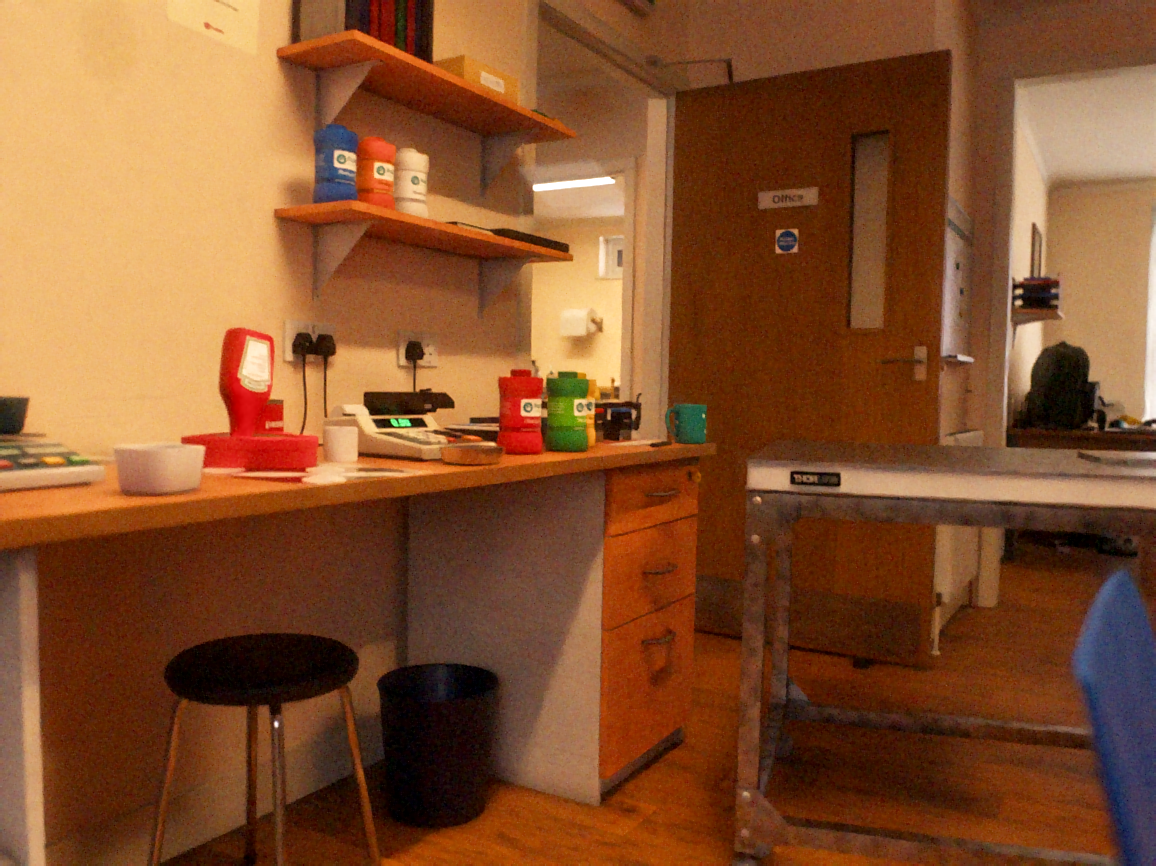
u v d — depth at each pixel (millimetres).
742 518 3469
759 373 3415
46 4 1523
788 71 3459
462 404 2539
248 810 1751
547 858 1836
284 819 1446
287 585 2038
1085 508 1595
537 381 1872
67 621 1610
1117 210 7103
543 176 5142
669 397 3616
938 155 3051
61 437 1588
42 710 1576
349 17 1875
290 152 1989
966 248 3868
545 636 2121
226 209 1857
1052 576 4795
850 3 3335
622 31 3200
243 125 1881
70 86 1568
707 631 3597
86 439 1627
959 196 3730
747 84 3401
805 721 2632
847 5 3341
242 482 1262
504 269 2539
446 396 2191
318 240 2058
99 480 1200
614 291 9319
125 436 1691
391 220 1974
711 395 3521
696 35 3636
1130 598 630
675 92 3558
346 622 2198
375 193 2002
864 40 3316
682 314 3575
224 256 1858
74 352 1601
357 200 2006
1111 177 6943
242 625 1938
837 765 2323
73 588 1617
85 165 1600
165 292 1748
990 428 4048
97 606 1657
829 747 2441
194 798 1829
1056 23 3868
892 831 1729
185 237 1779
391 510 2315
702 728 2565
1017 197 5452
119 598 1694
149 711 1756
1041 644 3478
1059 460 1880
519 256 2499
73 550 1615
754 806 1765
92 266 1621
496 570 2182
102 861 1661
